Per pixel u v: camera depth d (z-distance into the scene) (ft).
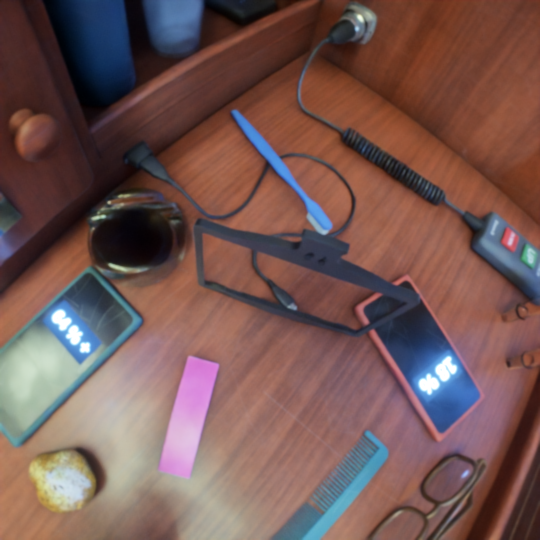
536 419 0.992
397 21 1.204
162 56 1.149
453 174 1.407
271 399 0.957
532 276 1.184
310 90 1.433
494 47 1.049
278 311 1.015
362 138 1.322
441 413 0.990
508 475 0.930
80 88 0.939
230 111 1.309
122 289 0.993
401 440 0.972
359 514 0.875
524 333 1.186
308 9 1.276
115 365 0.914
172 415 0.867
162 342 0.961
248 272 1.082
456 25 1.078
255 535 0.814
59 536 0.725
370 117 1.436
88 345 0.888
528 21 0.924
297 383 0.986
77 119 0.768
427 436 0.989
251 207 1.167
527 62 1.011
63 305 0.912
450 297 1.180
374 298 1.091
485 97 1.202
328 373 1.012
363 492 0.900
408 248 1.221
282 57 1.409
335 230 1.192
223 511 0.825
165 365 0.940
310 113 1.331
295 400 0.968
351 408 0.985
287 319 1.050
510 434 1.032
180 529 0.789
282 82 1.422
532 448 0.940
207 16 1.281
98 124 0.867
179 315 0.997
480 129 1.312
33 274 0.956
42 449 0.794
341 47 1.448
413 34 1.205
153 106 0.995
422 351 1.054
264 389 0.964
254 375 0.974
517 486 0.888
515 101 1.133
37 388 0.820
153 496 0.808
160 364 0.938
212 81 1.147
